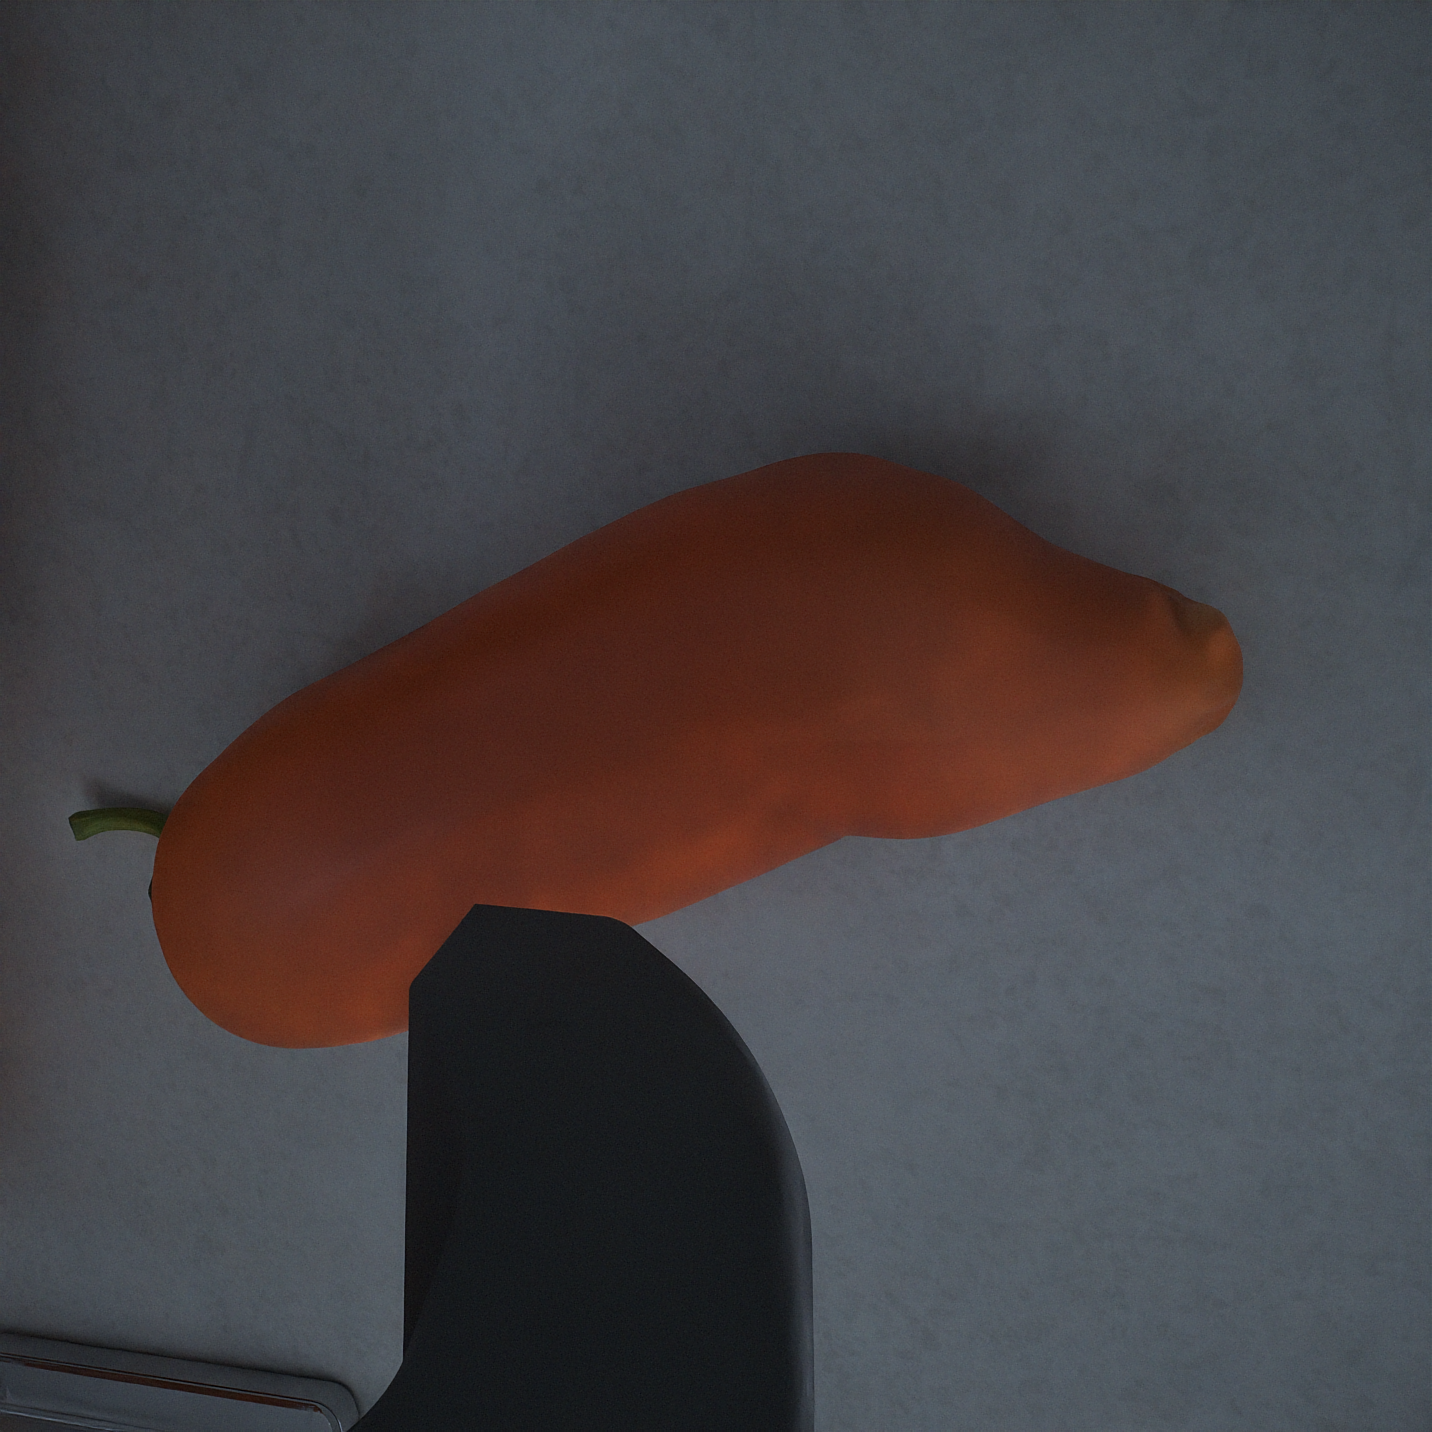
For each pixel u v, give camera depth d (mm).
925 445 209
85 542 265
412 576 244
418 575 244
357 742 201
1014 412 203
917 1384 262
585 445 226
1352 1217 224
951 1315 255
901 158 198
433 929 199
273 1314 314
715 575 180
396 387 234
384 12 215
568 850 190
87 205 243
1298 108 180
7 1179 329
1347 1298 229
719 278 211
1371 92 177
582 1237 76
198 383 246
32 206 246
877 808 180
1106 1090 231
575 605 189
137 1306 328
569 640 187
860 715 174
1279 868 211
